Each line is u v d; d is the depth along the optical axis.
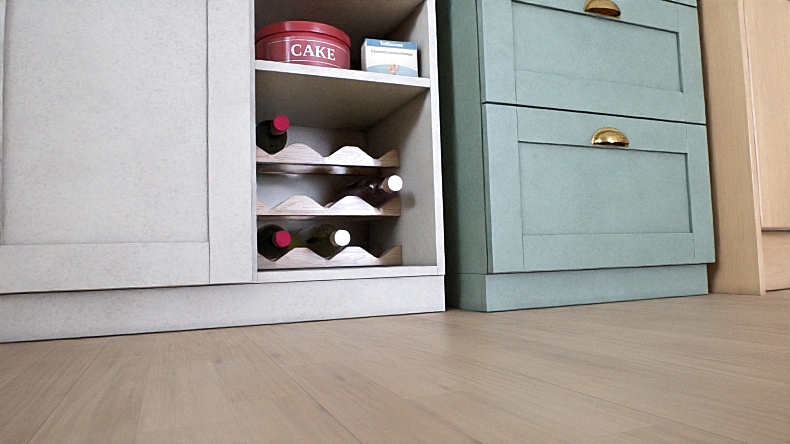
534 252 1.057
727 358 0.536
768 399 0.386
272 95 1.120
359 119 1.336
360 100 1.176
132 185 0.862
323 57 1.050
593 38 1.168
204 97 0.914
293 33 1.037
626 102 1.182
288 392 0.457
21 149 0.805
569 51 1.139
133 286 0.845
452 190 1.160
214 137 0.908
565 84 1.118
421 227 1.141
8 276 0.781
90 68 0.850
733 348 0.587
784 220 1.251
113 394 0.465
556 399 0.409
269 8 1.137
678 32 1.266
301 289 0.973
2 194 0.792
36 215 0.807
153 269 0.858
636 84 1.208
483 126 1.048
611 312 0.976
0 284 0.777
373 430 0.349
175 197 0.885
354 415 0.384
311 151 1.170
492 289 1.044
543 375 0.491
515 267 1.038
